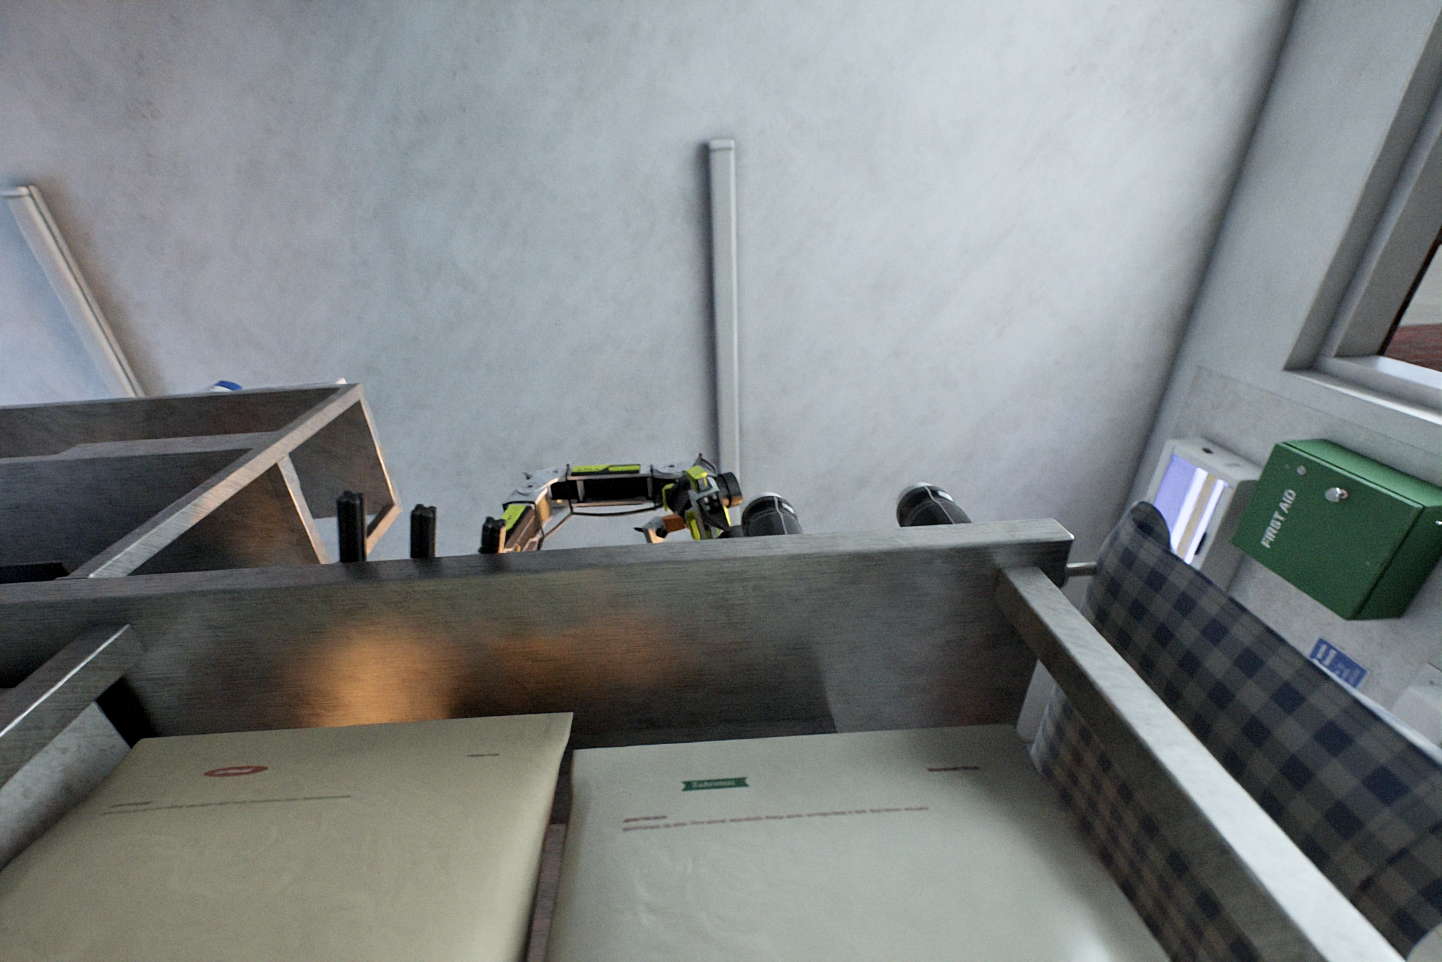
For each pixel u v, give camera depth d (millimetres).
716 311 1945
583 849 454
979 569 599
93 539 984
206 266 1880
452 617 612
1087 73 1695
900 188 1824
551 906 676
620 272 1920
